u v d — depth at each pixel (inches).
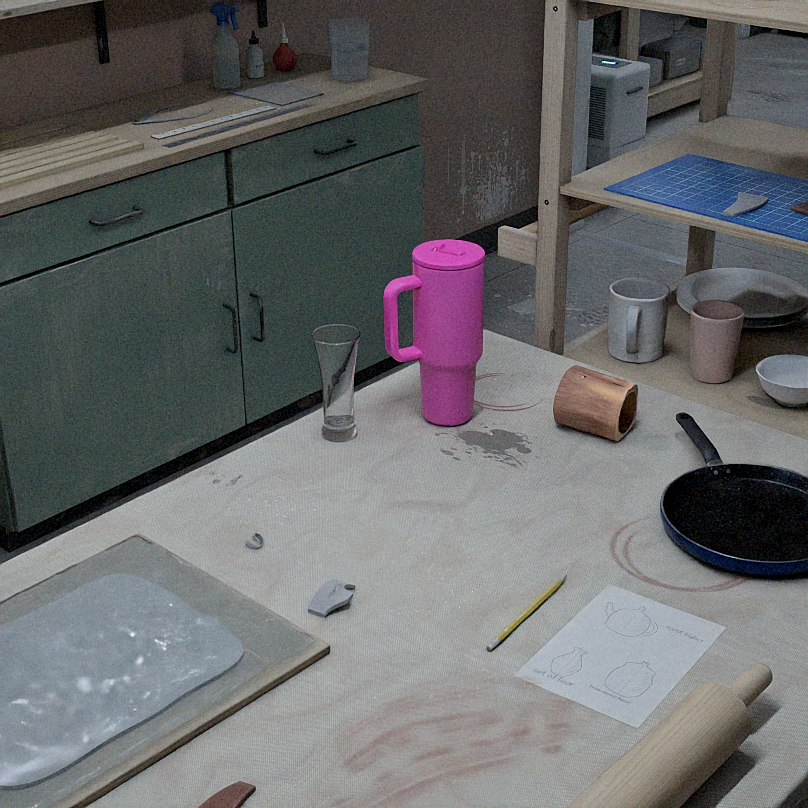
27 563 67.39
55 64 136.36
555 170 86.94
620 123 208.28
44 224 119.16
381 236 152.04
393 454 76.58
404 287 75.04
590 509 71.30
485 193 193.24
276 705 57.85
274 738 56.04
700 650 60.82
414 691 58.56
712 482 72.60
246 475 74.69
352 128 143.65
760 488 72.09
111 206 123.85
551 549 68.05
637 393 78.08
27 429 124.30
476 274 75.23
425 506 71.71
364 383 161.22
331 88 145.96
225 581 65.88
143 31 142.90
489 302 181.93
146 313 130.54
